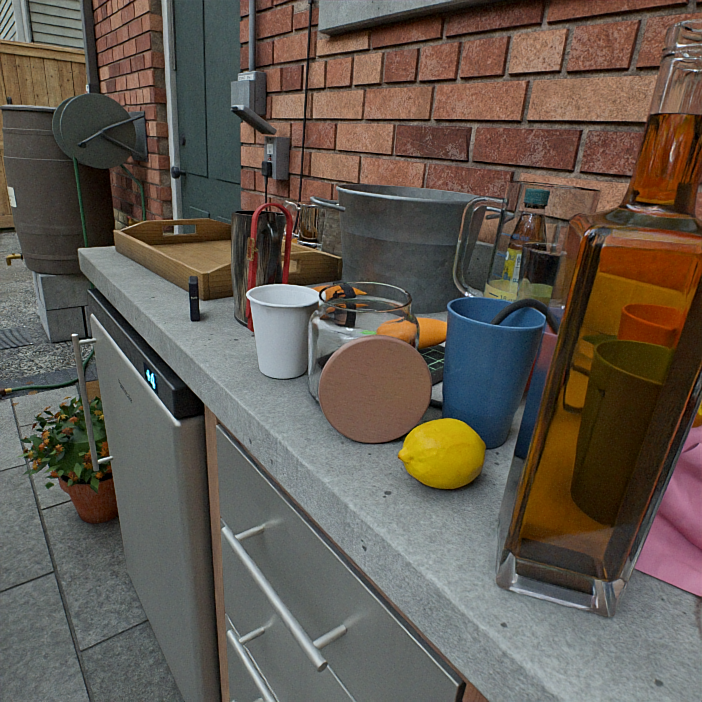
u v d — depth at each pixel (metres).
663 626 0.274
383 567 0.335
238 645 0.609
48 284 2.690
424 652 0.363
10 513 1.546
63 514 1.564
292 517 0.500
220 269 0.769
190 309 0.671
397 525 0.337
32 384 2.339
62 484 1.449
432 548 0.319
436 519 0.345
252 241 0.606
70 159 2.503
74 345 1.001
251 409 0.469
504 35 0.851
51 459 1.404
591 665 0.249
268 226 0.619
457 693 0.343
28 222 2.560
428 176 1.043
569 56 0.765
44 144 2.429
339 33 1.184
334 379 0.406
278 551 0.546
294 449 0.413
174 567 0.832
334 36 1.202
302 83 1.338
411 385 0.414
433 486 0.362
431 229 0.720
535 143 0.839
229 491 0.638
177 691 1.085
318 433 0.438
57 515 1.557
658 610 0.284
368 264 0.770
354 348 0.400
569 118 0.784
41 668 1.103
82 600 1.279
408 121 1.065
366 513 0.346
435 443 0.353
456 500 0.366
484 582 0.296
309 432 0.439
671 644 0.263
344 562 0.436
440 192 0.913
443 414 0.448
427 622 0.307
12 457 1.811
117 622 1.230
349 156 1.234
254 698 0.730
